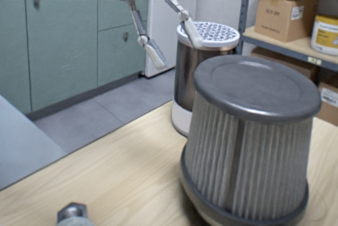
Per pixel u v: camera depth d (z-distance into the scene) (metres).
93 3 1.622
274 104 0.264
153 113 0.494
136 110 1.730
